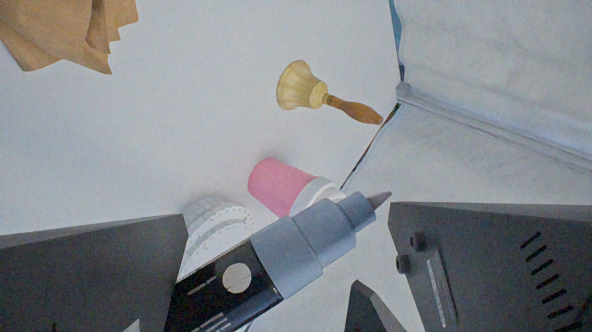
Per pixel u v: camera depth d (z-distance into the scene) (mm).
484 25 643
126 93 383
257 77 524
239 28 461
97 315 71
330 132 757
